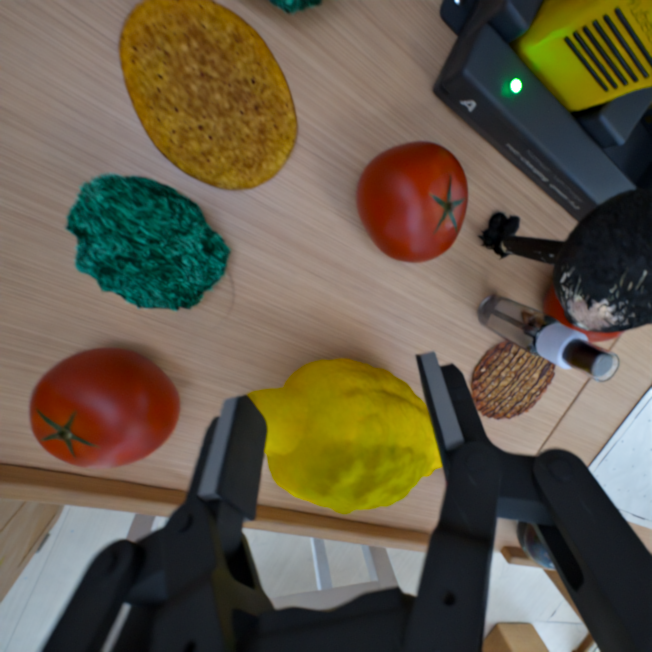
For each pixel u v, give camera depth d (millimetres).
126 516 1113
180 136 172
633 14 137
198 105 169
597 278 139
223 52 165
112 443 167
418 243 183
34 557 1070
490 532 75
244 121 177
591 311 148
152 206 146
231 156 181
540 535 91
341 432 171
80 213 158
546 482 80
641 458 420
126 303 183
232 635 71
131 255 165
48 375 165
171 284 177
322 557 906
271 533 1318
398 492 198
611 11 141
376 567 531
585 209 242
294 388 189
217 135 176
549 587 2128
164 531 91
